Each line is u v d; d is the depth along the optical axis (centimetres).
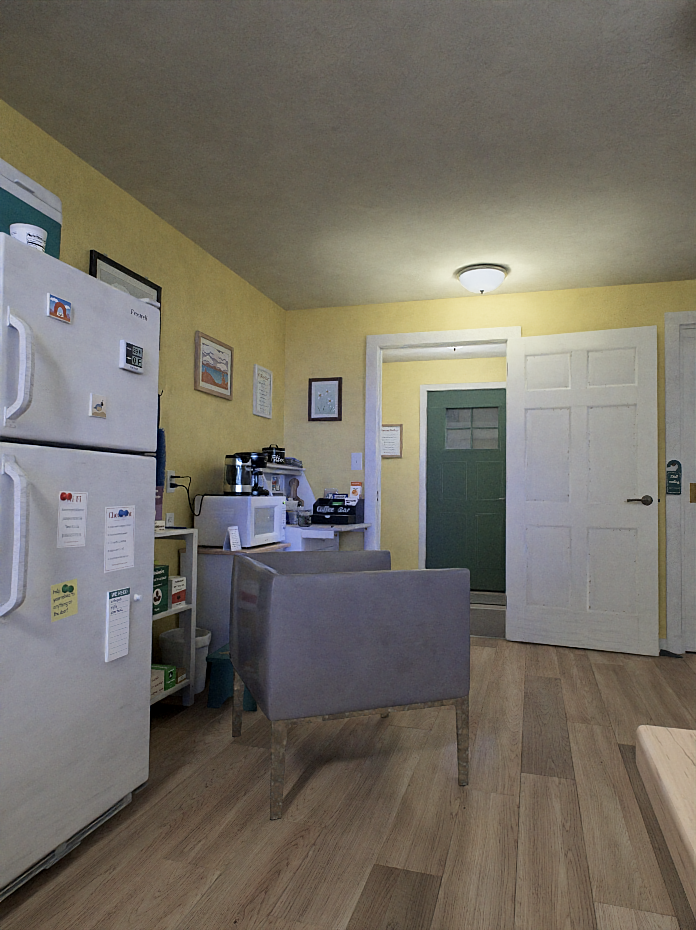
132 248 288.9
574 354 397.2
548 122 226.9
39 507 145.8
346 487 449.0
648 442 377.3
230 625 242.4
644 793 202.3
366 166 259.3
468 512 621.0
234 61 196.8
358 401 449.0
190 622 279.5
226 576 317.1
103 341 167.4
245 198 289.1
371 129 232.8
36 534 144.9
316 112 222.8
